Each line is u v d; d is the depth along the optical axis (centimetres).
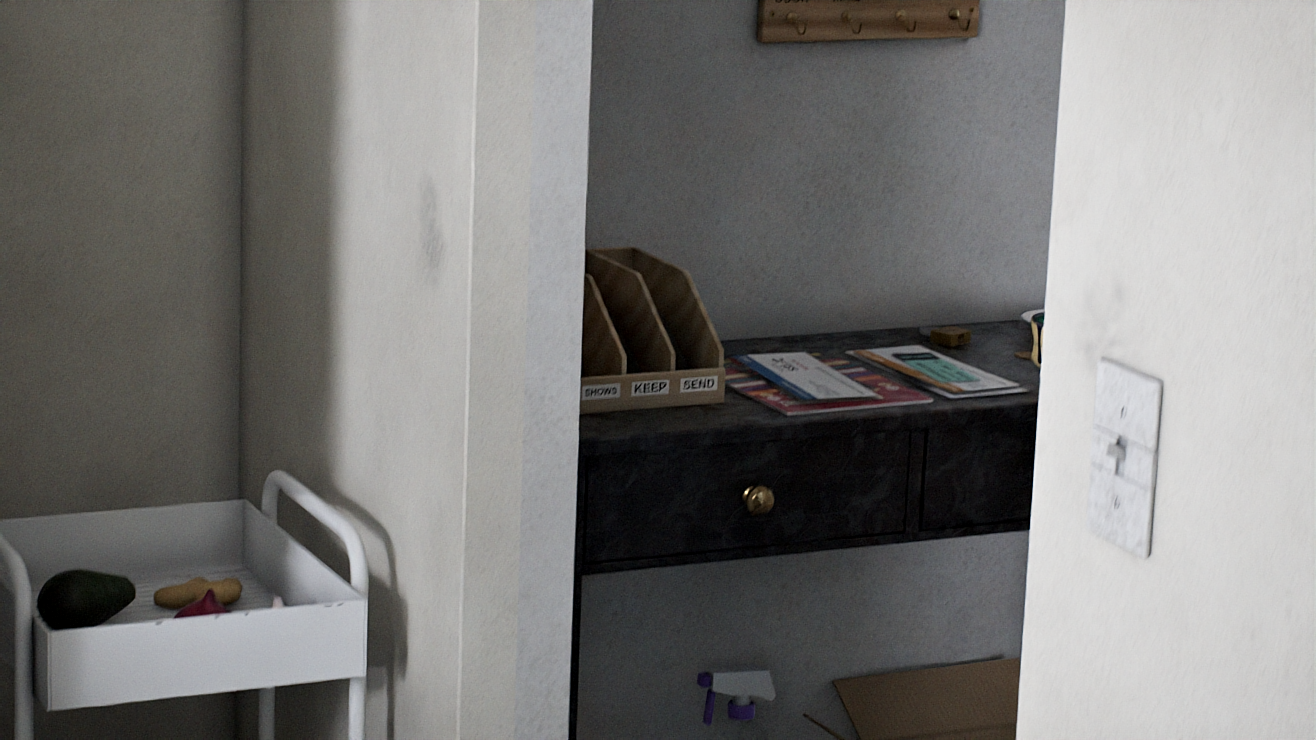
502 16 306.6
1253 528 199.4
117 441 372.1
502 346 314.3
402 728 335.6
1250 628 200.3
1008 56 411.1
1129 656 212.6
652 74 390.5
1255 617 199.8
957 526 378.0
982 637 429.5
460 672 320.4
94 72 361.2
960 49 407.9
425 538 326.2
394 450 332.5
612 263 378.6
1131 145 208.6
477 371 313.7
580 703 405.8
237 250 373.1
